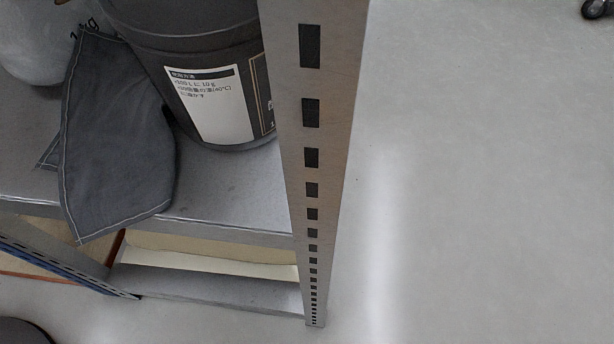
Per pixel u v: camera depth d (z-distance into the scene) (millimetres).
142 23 249
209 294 735
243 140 360
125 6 258
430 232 897
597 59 1175
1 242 523
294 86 160
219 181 361
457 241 884
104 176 365
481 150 1013
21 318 820
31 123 404
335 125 179
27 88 430
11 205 373
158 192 350
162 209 343
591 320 789
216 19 249
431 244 882
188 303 827
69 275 679
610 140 1019
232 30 243
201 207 347
